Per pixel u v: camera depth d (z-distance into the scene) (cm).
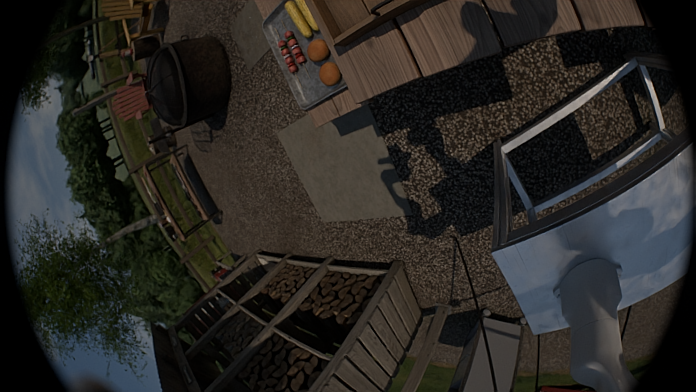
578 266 30.5
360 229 180.1
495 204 55.9
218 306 260.4
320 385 97.3
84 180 1788.7
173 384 105.0
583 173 73.7
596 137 62.7
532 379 162.1
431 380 288.3
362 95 43.1
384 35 34.4
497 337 126.3
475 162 107.0
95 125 1806.3
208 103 168.1
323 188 177.7
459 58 30.3
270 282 235.4
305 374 115.4
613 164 53.3
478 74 84.9
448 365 230.7
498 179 65.5
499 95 84.3
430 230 144.3
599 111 56.8
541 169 87.6
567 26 17.2
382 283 158.2
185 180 298.9
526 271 39.2
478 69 83.7
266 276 239.3
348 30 32.9
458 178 116.7
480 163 105.7
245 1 122.1
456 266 146.9
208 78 151.9
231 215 326.5
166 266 2299.4
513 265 40.5
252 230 305.6
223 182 283.0
